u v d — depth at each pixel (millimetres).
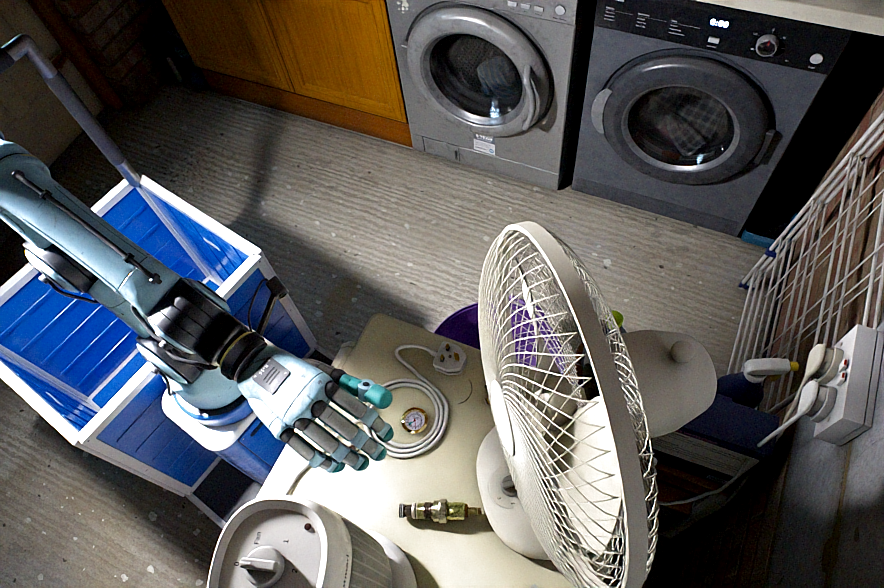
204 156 2551
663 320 2024
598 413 545
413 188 2376
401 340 1116
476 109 2122
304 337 1783
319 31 2108
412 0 1833
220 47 2410
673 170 1940
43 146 2531
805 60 1501
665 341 633
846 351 859
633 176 2089
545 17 1684
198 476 1680
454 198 2336
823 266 1631
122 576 1774
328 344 2083
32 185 741
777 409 1310
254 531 598
